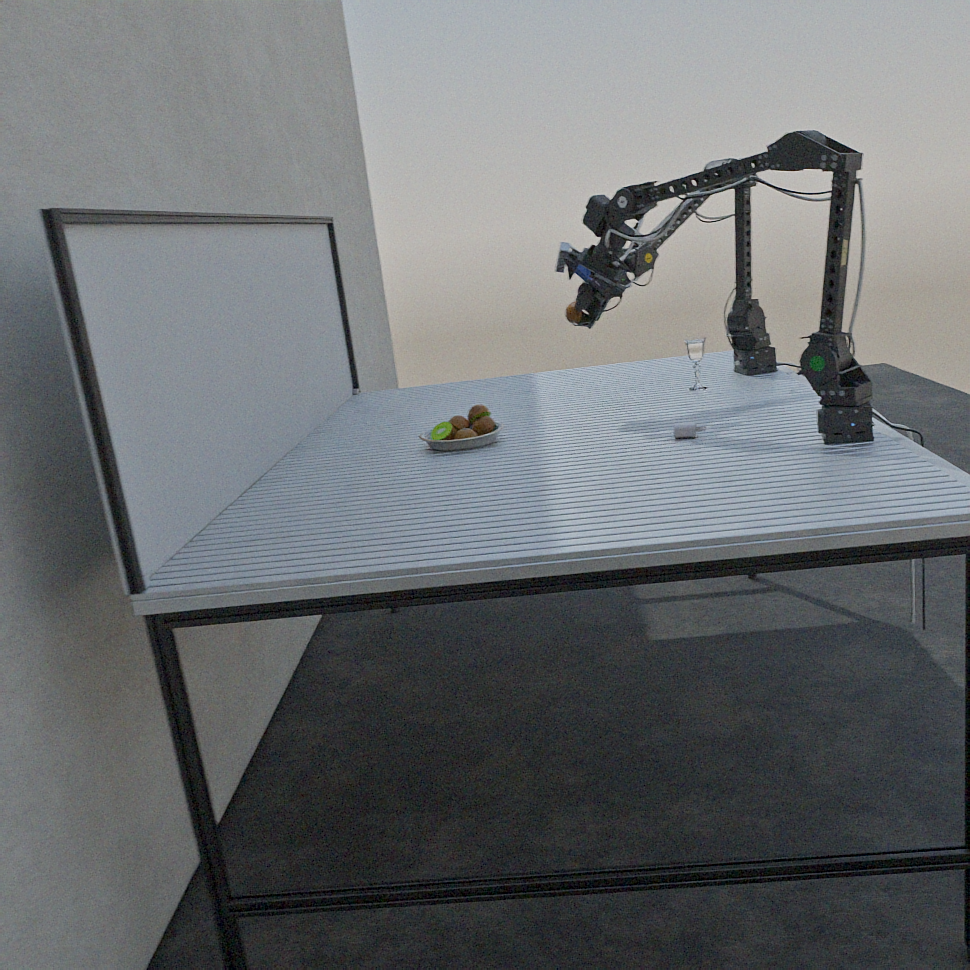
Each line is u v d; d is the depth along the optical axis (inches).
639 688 104.28
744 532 55.82
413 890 63.36
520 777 90.29
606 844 79.10
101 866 66.08
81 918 62.74
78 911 62.47
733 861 62.27
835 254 71.78
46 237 53.16
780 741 90.78
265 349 90.98
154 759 76.28
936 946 64.37
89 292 57.49
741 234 102.21
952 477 61.04
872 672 101.39
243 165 120.92
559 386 113.20
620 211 81.49
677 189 78.30
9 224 63.41
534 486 71.51
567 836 80.77
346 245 187.36
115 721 70.46
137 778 72.97
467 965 67.94
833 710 94.99
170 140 95.61
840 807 80.03
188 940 74.05
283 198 140.10
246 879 80.48
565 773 90.01
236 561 62.45
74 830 63.09
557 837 80.80
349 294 184.70
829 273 71.27
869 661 103.80
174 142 96.70
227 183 113.23
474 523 64.37
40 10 71.13
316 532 66.65
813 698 97.70
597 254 85.08
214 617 59.09
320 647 125.77
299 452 94.71
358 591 57.58
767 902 70.33
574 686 106.57
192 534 69.13
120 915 67.97
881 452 68.68
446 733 99.98
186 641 85.46
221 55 116.64
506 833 82.20
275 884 79.36
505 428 93.31
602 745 93.97
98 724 67.87
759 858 62.21
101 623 69.99
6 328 61.64
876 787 82.07
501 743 96.68
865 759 86.25
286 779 95.08
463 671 113.65
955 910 67.30
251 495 79.76
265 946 72.35
